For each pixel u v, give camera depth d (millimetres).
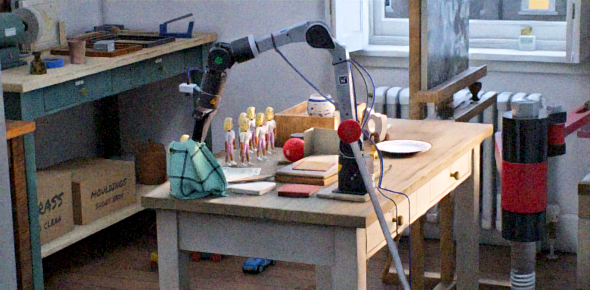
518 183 1921
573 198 5151
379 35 5482
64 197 4889
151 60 5201
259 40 3022
